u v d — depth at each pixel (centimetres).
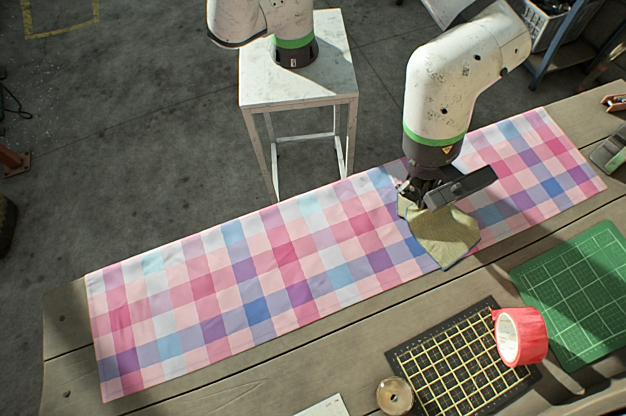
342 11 247.8
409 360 64.5
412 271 72.4
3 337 150.8
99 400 62.5
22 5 269.4
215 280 73.0
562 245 73.6
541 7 193.7
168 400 62.6
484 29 49.3
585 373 61.9
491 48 48.7
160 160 192.9
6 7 266.9
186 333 68.2
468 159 84.6
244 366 65.3
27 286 161.3
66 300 71.6
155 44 239.6
